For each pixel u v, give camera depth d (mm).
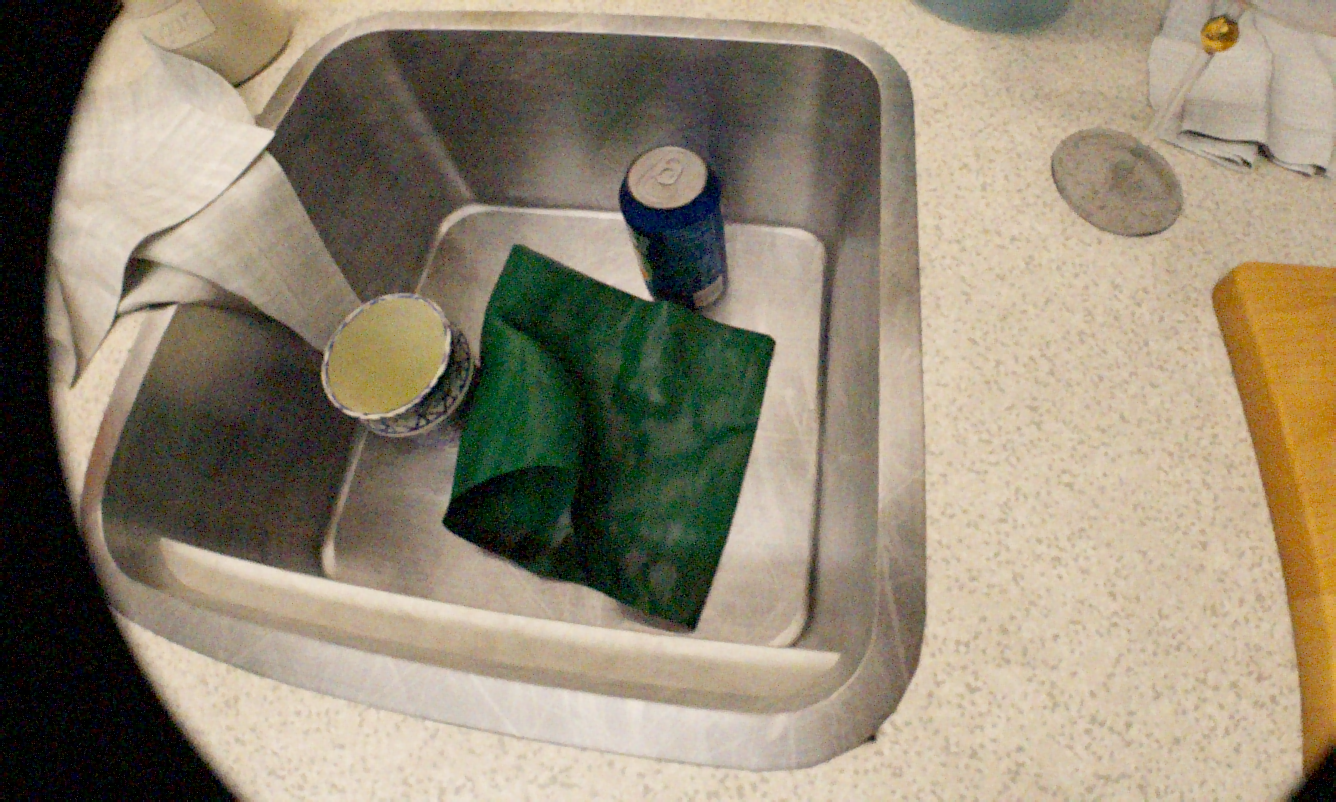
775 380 432
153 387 257
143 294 263
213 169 305
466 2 373
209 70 313
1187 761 188
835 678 219
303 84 340
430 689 199
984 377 257
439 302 459
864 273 322
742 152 430
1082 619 213
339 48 358
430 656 220
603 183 470
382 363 372
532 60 377
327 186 369
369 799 182
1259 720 193
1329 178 314
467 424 344
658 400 410
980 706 200
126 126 328
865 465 264
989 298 275
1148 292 277
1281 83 313
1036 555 224
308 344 362
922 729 197
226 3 306
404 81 396
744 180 453
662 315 419
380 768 187
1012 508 232
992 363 260
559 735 194
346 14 371
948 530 228
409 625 243
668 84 386
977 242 289
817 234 484
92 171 302
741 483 392
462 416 364
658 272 402
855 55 348
